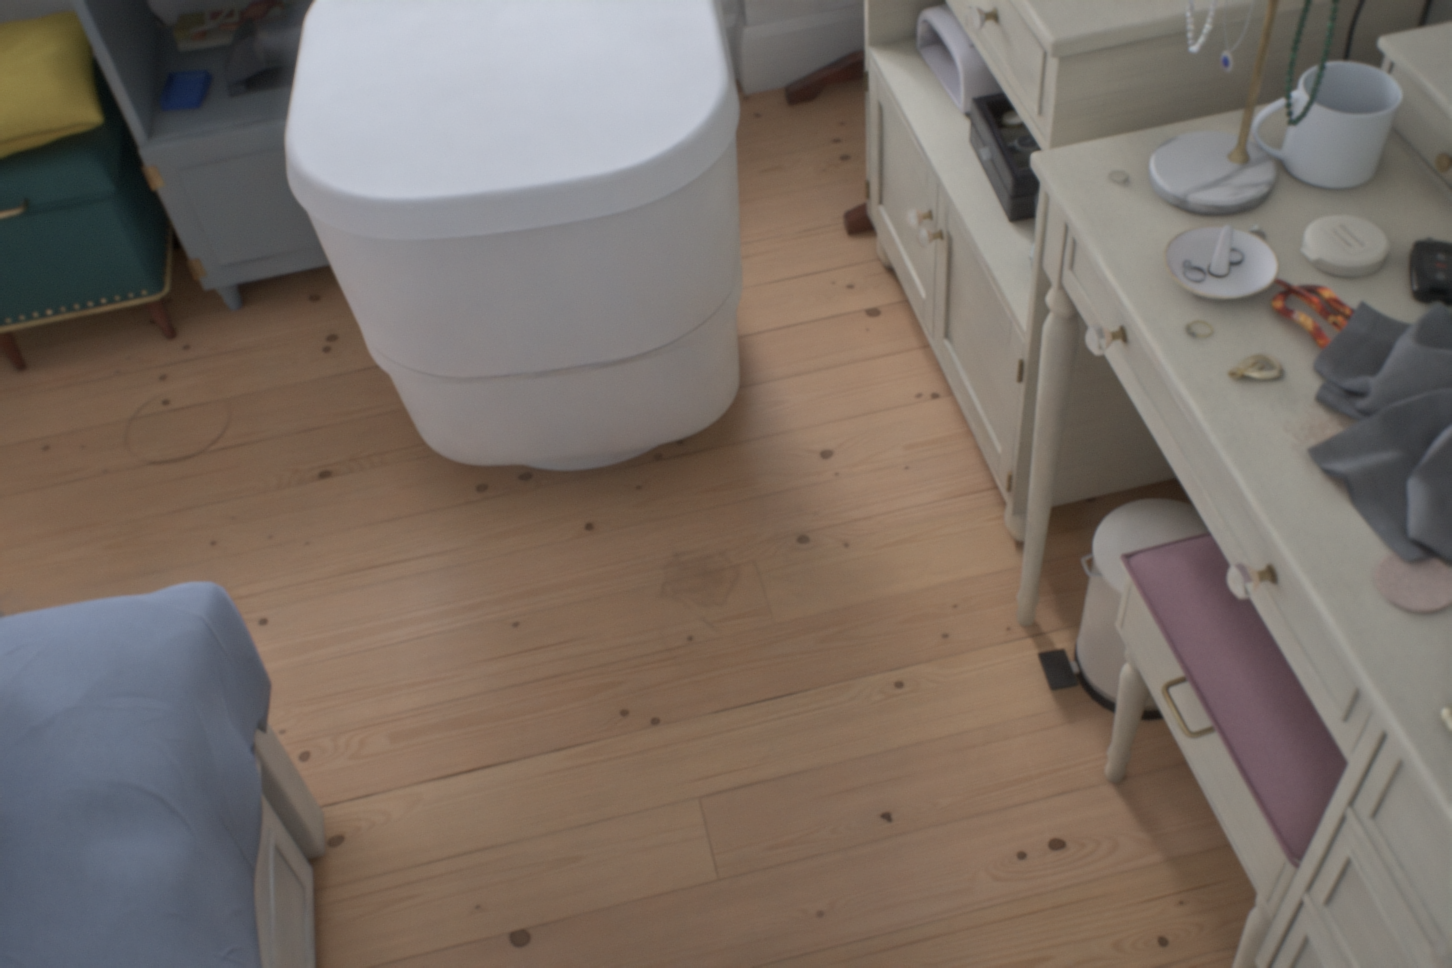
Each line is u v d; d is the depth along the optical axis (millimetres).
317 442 2310
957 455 2179
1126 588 1528
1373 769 1053
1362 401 1152
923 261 2172
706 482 2184
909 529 2091
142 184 2416
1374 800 1055
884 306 2415
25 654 1355
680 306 1826
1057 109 1483
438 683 1978
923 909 1705
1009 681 1905
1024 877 1721
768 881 1744
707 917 1720
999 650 1939
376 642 2033
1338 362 1183
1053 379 1596
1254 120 1350
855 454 2197
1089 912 1686
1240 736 1340
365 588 2101
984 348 1954
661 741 1887
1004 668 1919
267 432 2334
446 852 1806
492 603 2063
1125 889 1701
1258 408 1170
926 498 2127
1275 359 1197
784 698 1916
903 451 2193
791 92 2802
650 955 1694
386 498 2216
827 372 2321
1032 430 1851
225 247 2400
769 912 1718
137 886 1214
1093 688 1863
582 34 1831
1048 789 1796
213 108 2302
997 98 1944
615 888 1755
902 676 1924
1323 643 1086
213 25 2403
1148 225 1334
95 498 2267
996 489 2128
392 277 1722
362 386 2389
